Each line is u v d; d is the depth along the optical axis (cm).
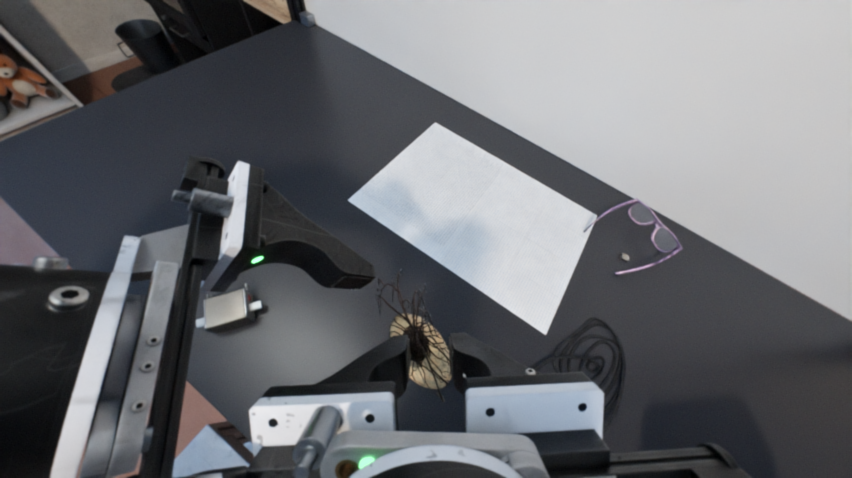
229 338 39.6
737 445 41.9
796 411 45.6
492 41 58.2
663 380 45.1
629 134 55.9
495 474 5.9
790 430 44.0
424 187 57.7
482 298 47.7
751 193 51.2
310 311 42.9
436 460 5.9
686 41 42.6
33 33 139.8
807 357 50.7
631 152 58.0
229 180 12.8
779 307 55.3
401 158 60.7
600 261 54.8
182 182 12.2
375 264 48.1
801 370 49.3
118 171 49.9
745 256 59.4
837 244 49.1
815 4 34.1
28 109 135.0
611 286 52.4
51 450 6.0
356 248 49.0
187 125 57.1
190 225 11.3
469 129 68.4
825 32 35.0
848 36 34.3
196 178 12.4
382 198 54.9
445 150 63.7
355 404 8.5
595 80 52.8
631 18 44.3
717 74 43.2
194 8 118.9
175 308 9.8
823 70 37.2
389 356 13.4
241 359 38.6
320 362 39.8
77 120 54.0
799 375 48.8
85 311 6.8
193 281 10.5
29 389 5.8
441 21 61.2
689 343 48.9
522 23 53.0
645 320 49.9
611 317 49.3
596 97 54.7
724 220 56.9
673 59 44.8
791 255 54.3
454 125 68.3
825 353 51.7
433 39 65.1
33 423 5.8
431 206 55.6
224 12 128.1
